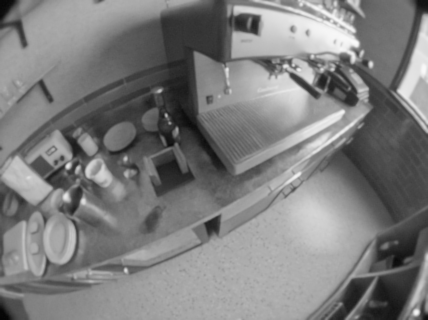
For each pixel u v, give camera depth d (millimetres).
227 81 317
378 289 425
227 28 184
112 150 522
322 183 1452
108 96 528
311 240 1126
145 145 555
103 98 520
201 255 1102
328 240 1103
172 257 947
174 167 488
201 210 417
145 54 487
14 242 222
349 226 1148
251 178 474
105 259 317
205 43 229
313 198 1359
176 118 641
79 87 417
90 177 408
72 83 385
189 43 282
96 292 801
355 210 1238
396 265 519
